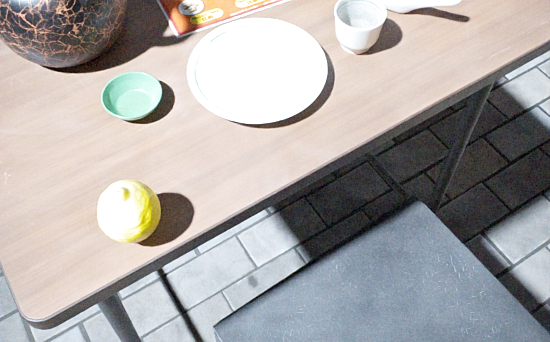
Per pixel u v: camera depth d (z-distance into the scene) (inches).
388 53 32.10
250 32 32.36
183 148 28.88
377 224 38.80
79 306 24.97
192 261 57.87
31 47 29.29
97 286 25.06
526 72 70.60
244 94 30.49
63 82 31.35
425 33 32.87
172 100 30.56
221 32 32.19
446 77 31.08
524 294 55.54
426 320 35.26
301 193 61.89
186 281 56.71
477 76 31.08
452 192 61.61
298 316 35.51
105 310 30.78
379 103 30.21
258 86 30.77
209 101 29.56
